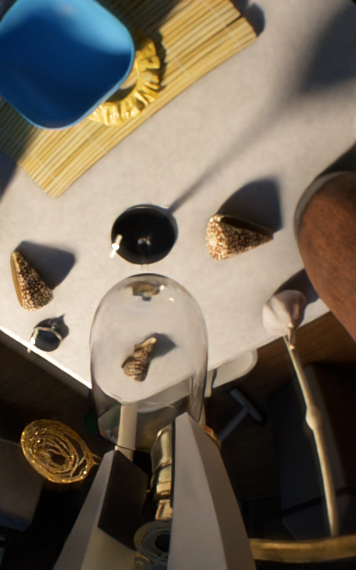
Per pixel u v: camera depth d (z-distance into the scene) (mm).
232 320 324
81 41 141
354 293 127
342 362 912
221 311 321
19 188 278
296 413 1010
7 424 2271
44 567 2702
